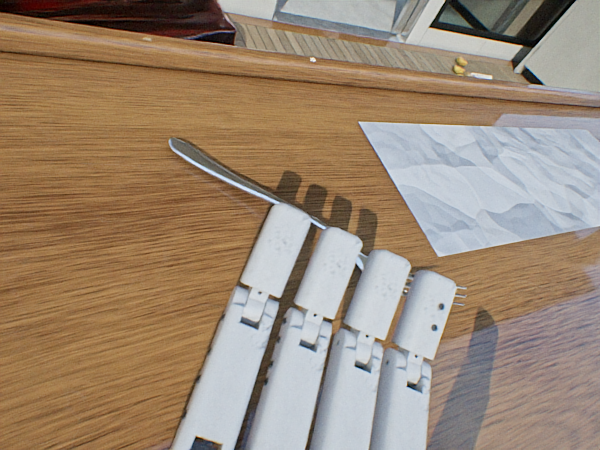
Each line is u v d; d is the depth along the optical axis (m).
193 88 0.270
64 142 0.204
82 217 0.180
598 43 2.271
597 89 2.295
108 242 0.177
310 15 2.120
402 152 0.307
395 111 0.350
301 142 0.274
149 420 0.140
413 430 0.113
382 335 0.120
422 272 0.131
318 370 0.110
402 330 0.126
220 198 0.216
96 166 0.201
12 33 0.219
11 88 0.214
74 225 0.176
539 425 0.194
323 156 0.272
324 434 0.105
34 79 0.224
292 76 0.312
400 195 0.274
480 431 0.181
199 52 0.269
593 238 0.327
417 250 0.244
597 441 0.200
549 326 0.242
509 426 0.188
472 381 0.197
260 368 0.165
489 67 2.611
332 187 0.254
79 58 0.243
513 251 0.278
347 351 0.116
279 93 0.303
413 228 0.256
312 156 0.268
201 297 0.175
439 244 0.255
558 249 0.299
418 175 0.295
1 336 0.141
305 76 0.317
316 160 0.267
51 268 0.161
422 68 2.214
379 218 0.251
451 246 0.258
